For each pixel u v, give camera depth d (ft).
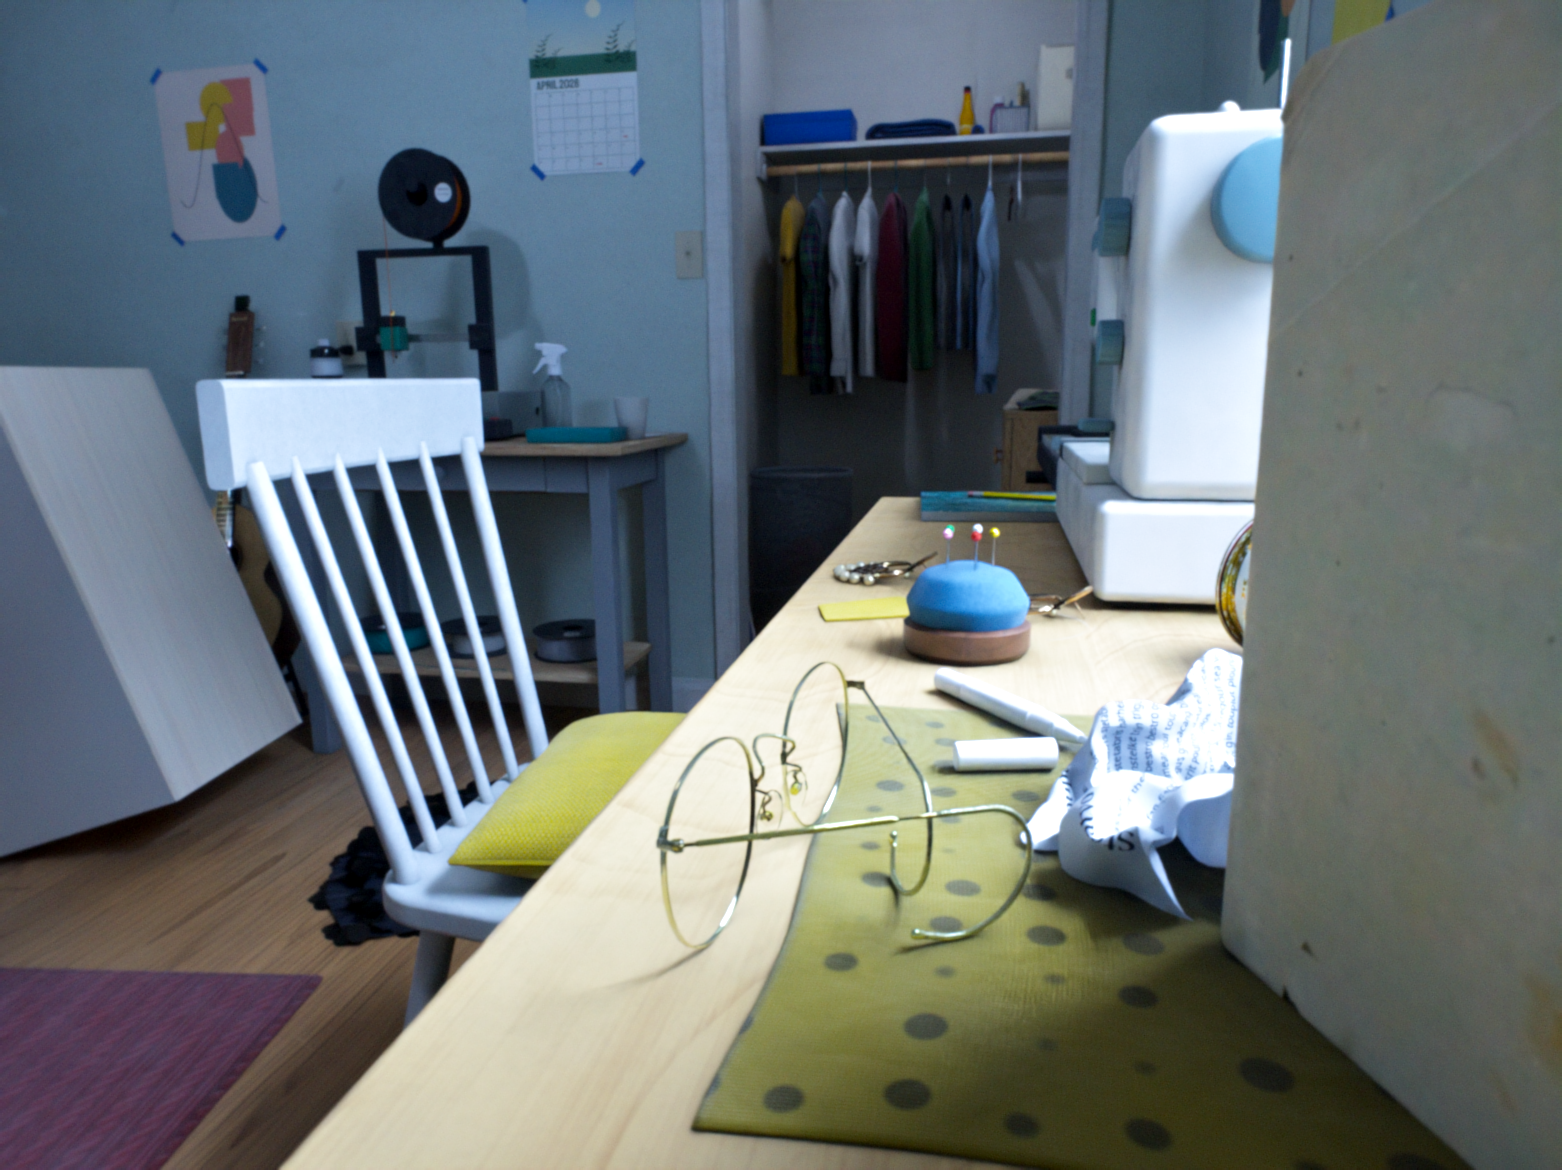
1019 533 3.142
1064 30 12.290
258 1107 4.232
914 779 1.228
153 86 9.048
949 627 1.707
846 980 0.819
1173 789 0.937
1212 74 7.074
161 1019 4.780
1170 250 1.928
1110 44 7.510
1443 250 0.605
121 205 9.338
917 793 1.186
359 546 3.258
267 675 7.368
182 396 9.603
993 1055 0.728
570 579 9.194
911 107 12.794
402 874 3.018
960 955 0.854
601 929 0.903
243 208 9.099
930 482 13.663
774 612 11.572
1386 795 0.672
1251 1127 0.655
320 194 8.940
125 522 6.468
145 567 6.518
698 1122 0.663
